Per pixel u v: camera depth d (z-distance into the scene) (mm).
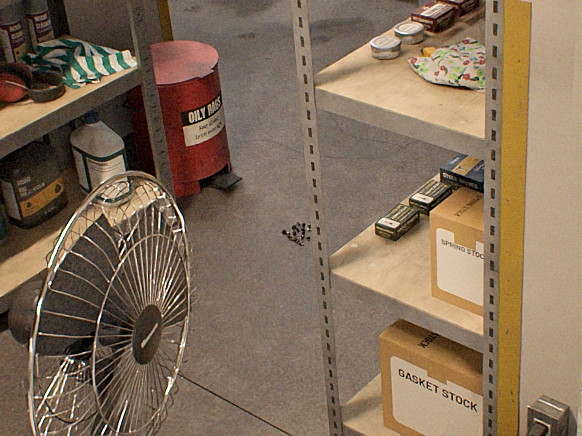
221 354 3009
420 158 3768
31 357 1313
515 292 2019
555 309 1978
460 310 2235
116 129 3821
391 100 2081
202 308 3183
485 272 2077
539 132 1822
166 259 1619
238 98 4246
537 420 2065
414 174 3687
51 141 3622
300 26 2096
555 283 1950
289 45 4602
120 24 3695
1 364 3052
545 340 2028
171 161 3624
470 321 2204
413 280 2329
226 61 4526
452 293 2235
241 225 3521
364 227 3454
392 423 2563
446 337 2234
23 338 1512
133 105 3580
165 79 3488
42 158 3327
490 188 1974
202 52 3623
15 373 3016
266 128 4032
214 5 5019
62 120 3079
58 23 3475
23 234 3358
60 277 1355
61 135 3646
